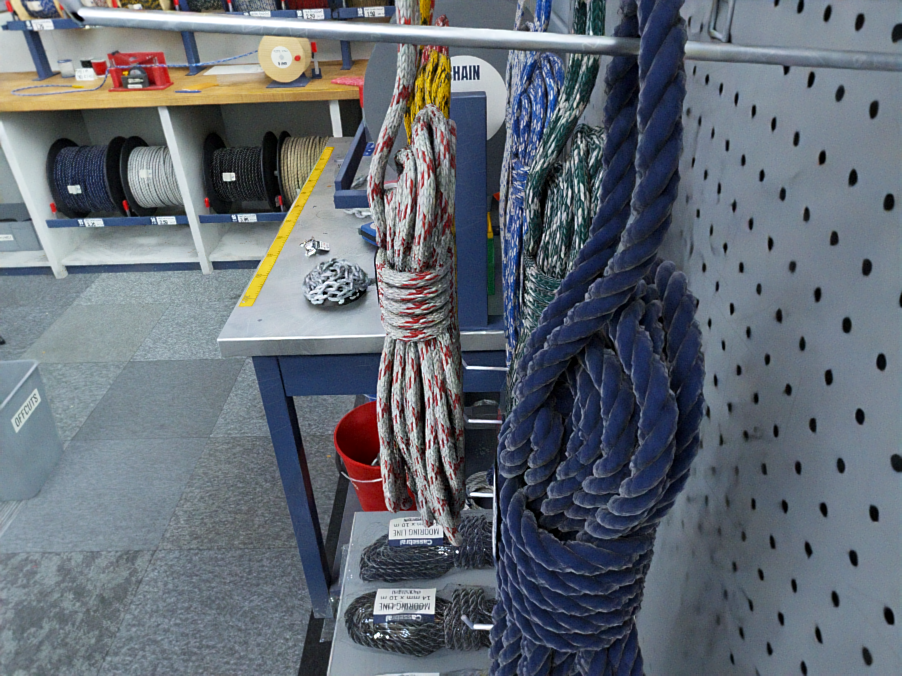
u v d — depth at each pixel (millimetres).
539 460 248
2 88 3208
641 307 221
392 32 180
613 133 217
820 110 272
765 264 325
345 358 1292
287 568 1879
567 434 249
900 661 229
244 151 3354
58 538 2001
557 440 242
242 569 1882
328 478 2174
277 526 2010
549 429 242
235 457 2275
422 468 494
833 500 269
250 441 2342
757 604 344
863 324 246
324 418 2435
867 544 247
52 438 2251
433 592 1125
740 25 347
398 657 1110
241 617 1753
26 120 3217
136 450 2323
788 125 299
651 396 202
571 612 253
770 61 184
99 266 3496
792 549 305
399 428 485
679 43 163
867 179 241
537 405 241
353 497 1950
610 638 268
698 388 217
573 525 257
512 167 641
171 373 2713
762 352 331
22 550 1968
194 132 3301
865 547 248
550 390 239
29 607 1801
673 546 487
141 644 1697
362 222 1654
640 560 251
